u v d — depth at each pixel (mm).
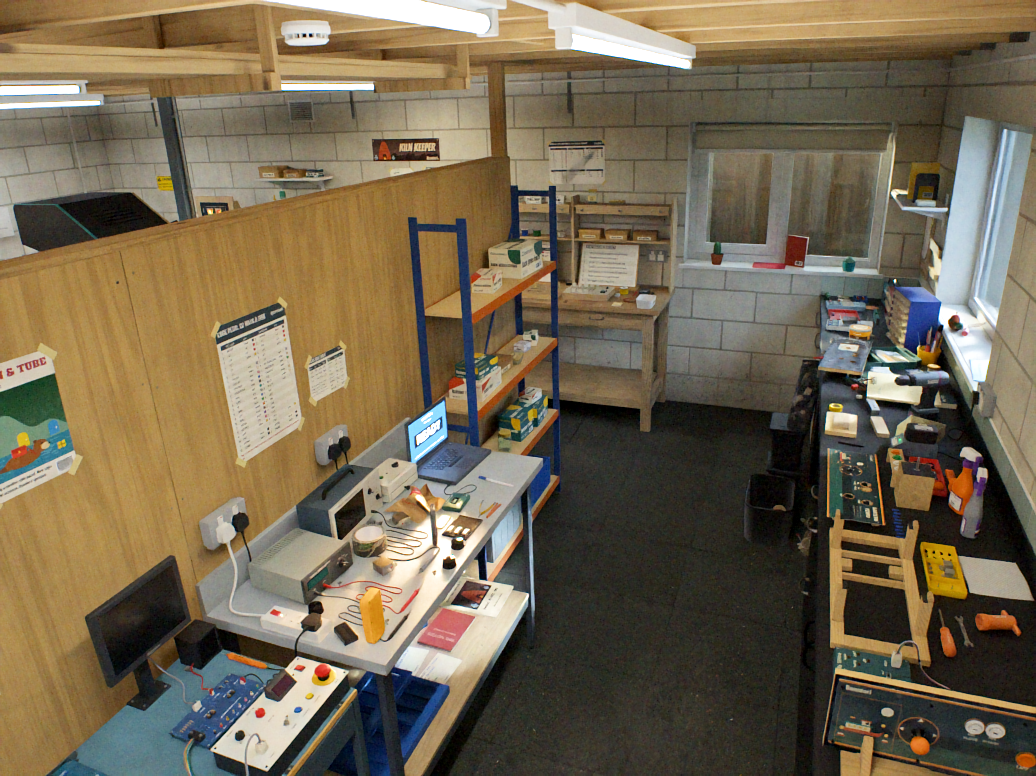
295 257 2275
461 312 3006
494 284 3290
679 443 4981
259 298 2141
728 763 2576
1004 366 2607
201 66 1750
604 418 5404
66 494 1611
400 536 2391
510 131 5377
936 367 3561
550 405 5662
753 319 5232
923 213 4070
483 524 2445
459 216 3316
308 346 2383
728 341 5352
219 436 2045
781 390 5340
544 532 4013
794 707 2803
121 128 6651
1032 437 2223
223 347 2024
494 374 3338
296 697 1721
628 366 5702
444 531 2399
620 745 2668
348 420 2645
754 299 5180
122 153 6749
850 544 2249
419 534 2400
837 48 3424
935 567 2118
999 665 1747
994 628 1848
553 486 4270
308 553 2156
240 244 2045
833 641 1828
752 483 4098
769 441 4965
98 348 1652
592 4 1564
